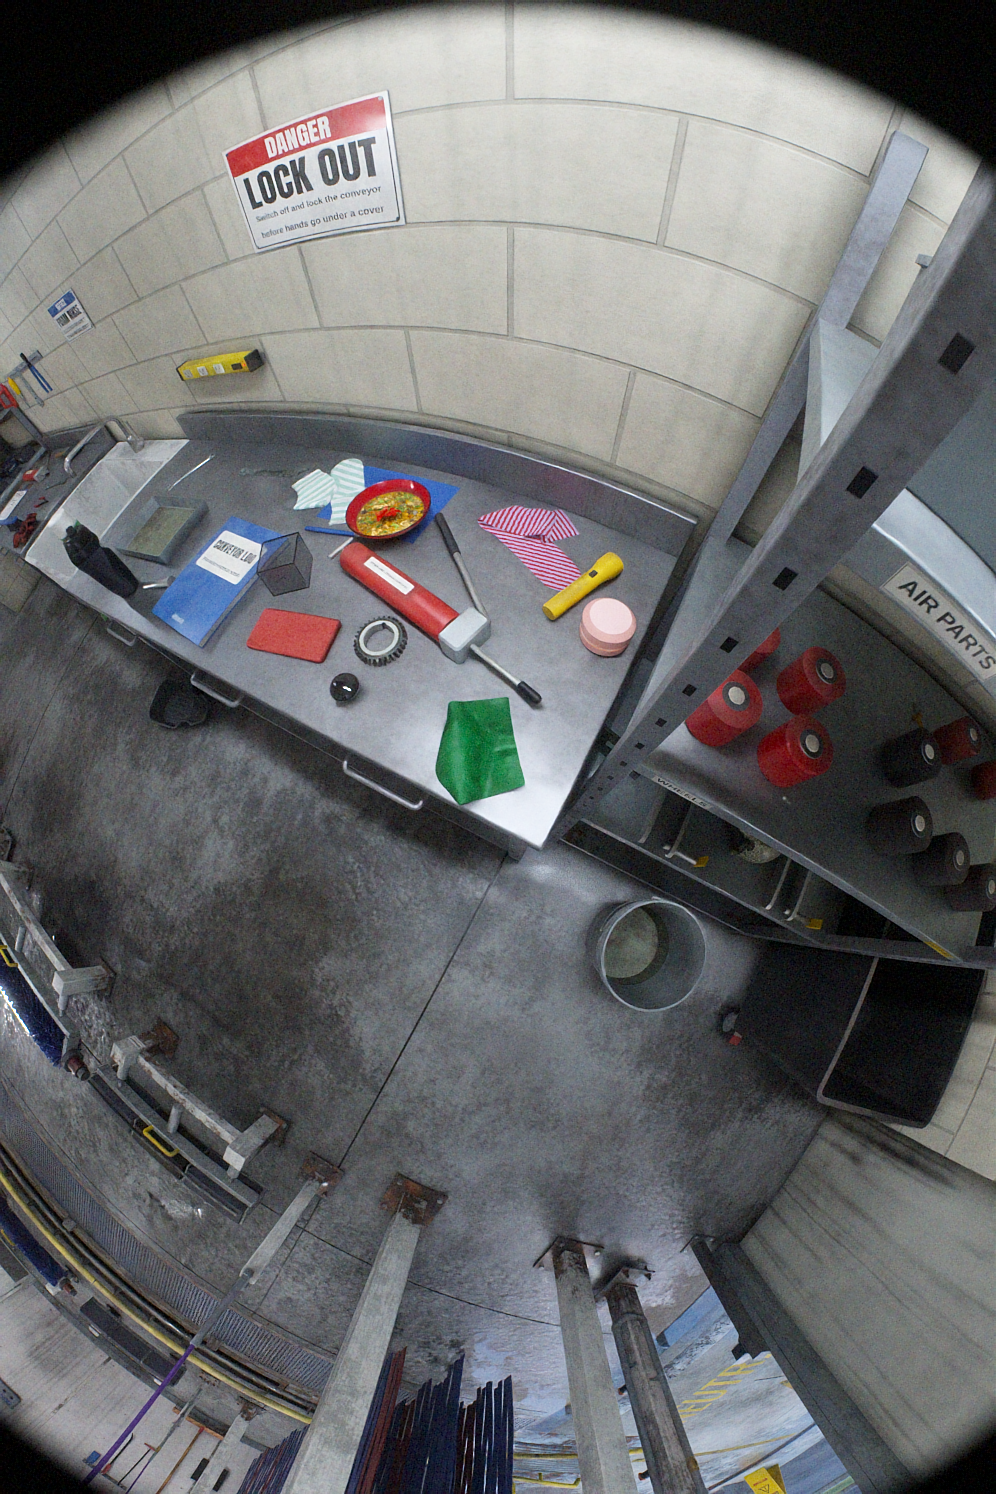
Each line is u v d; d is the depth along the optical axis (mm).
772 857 859
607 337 394
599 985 1431
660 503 629
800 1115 1295
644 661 1056
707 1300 1090
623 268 277
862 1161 954
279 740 1604
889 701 562
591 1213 1245
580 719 659
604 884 1496
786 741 469
